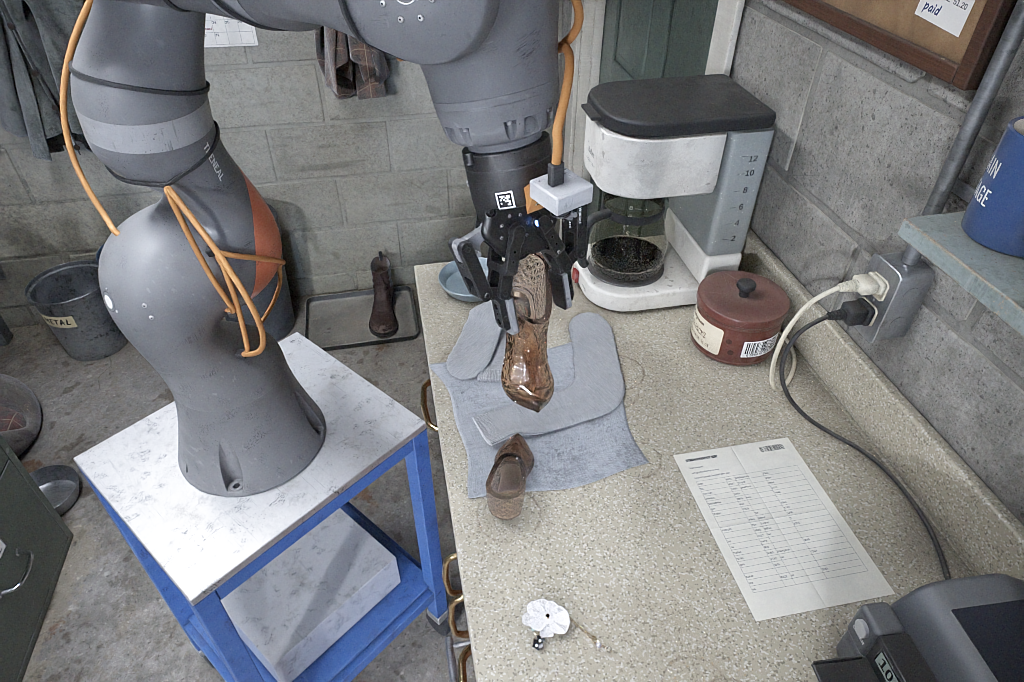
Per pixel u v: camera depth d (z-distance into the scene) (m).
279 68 2.154
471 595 0.749
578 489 0.861
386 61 2.201
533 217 0.586
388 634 1.427
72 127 1.988
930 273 0.792
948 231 0.616
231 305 0.881
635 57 1.794
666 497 0.851
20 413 2.155
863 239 0.923
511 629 0.719
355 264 2.667
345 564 1.427
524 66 0.488
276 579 1.401
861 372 0.921
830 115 0.952
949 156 0.721
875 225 0.890
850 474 0.877
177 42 0.694
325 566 1.424
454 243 0.568
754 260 1.163
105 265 0.834
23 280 2.452
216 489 1.047
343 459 1.111
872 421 0.911
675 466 0.889
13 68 1.888
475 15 0.432
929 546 0.795
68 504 1.905
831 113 0.950
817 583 0.758
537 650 0.702
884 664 0.607
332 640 1.388
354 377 1.263
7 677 1.505
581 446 0.915
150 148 0.722
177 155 0.743
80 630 1.649
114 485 1.072
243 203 0.855
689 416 0.958
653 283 1.142
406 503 1.934
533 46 0.485
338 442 1.139
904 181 0.831
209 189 0.801
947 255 0.590
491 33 0.457
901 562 0.779
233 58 2.111
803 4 0.946
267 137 2.291
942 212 0.779
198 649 1.512
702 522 0.822
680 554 0.788
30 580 1.634
